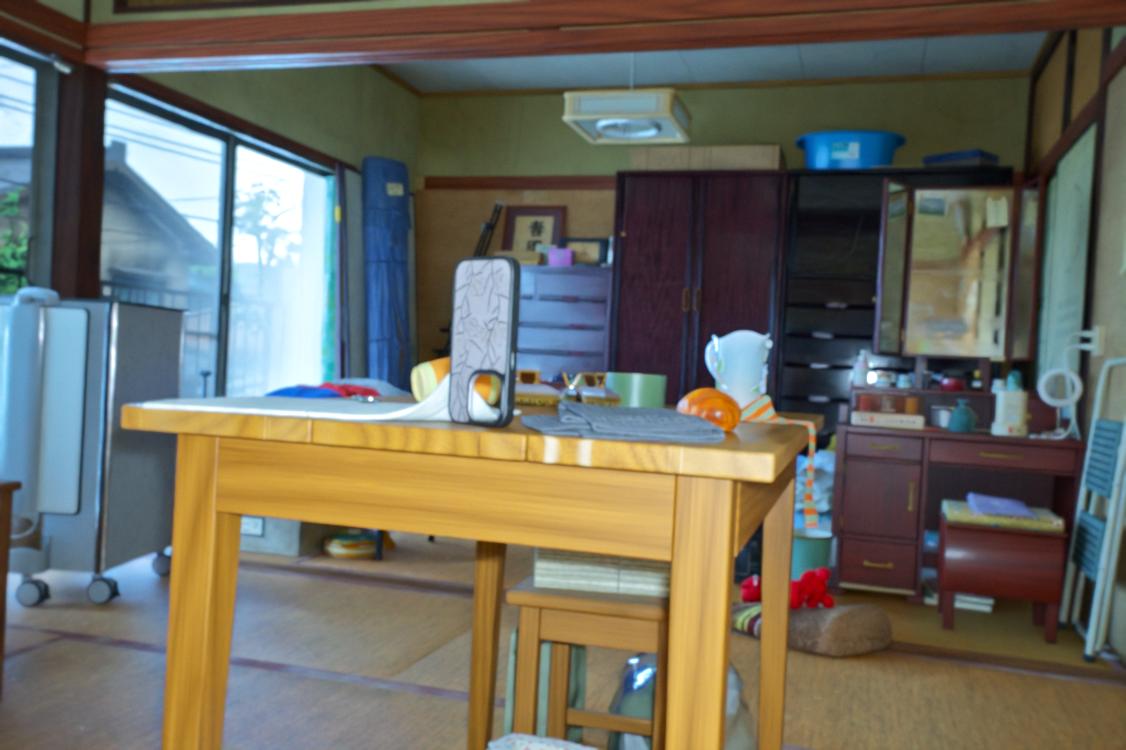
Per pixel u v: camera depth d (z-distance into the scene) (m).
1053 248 4.353
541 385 1.380
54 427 2.769
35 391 2.759
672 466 0.774
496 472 0.853
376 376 5.356
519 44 3.141
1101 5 2.661
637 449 0.782
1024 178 5.183
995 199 3.667
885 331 3.668
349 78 5.426
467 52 3.245
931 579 3.669
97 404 2.864
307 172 5.272
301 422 0.871
